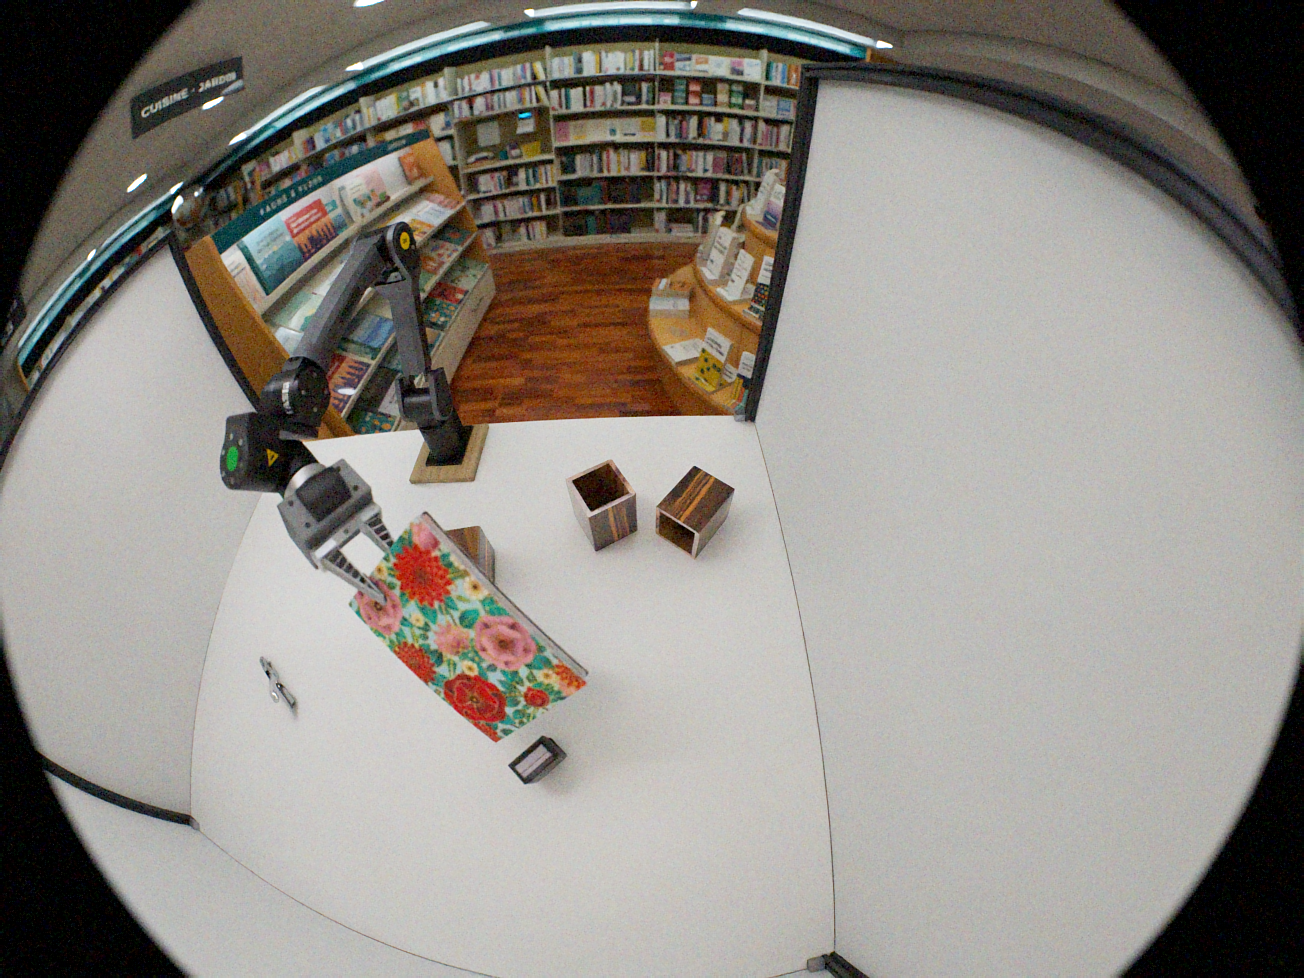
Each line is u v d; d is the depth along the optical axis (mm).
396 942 251
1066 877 69
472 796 419
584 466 747
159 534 378
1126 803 59
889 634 342
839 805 386
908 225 262
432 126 2428
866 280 351
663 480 730
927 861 204
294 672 484
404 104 2144
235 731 390
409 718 474
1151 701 70
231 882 162
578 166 2950
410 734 460
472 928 297
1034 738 147
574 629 571
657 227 3490
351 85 1724
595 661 544
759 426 784
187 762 302
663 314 2165
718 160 2967
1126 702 87
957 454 252
